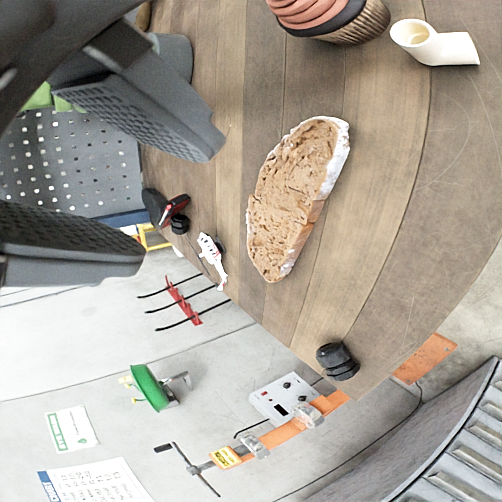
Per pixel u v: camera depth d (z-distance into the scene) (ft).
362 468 1.882
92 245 0.195
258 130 0.660
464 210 0.322
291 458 2.461
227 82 0.675
